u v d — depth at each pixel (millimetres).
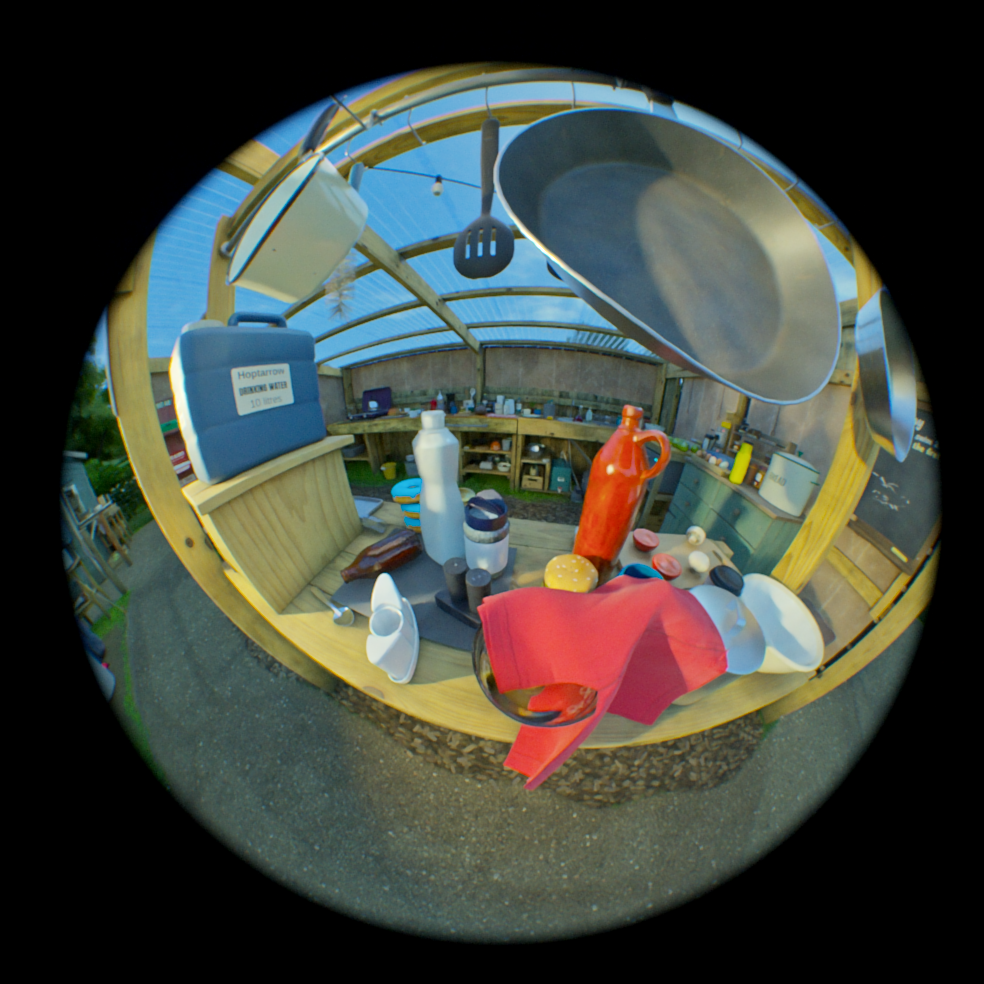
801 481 400
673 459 1324
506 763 124
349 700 614
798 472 407
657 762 374
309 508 310
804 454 474
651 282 70
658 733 128
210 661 400
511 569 383
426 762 456
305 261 68
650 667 156
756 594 217
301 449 300
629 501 261
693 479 1085
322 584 312
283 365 220
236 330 117
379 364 2646
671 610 130
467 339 1812
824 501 128
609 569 329
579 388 2407
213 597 246
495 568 345
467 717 171
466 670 223
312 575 316
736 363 72
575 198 53
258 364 176
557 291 1041
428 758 472
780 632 154
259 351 168
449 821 254
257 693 438
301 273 76
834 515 105
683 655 126
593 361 2201
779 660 96
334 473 363
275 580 234
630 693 170
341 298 176
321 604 275
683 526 1158
